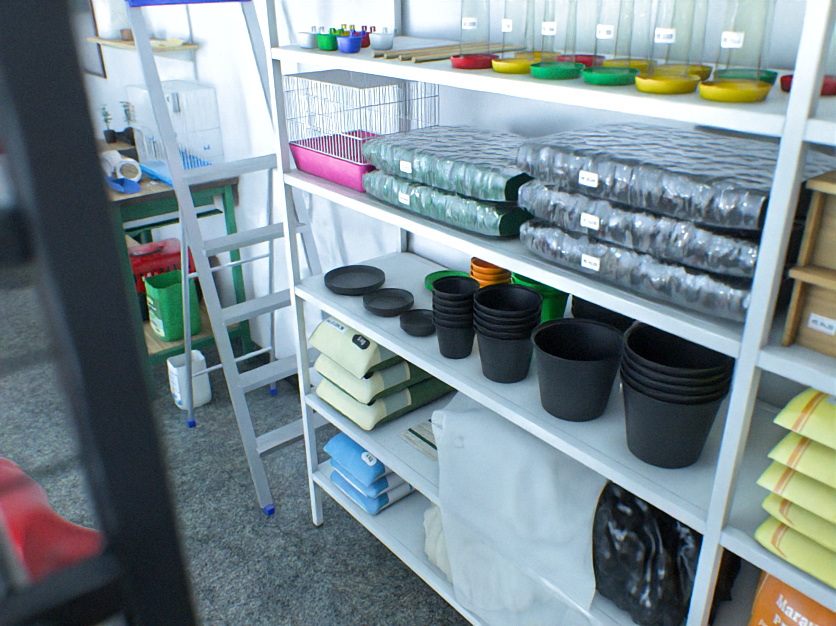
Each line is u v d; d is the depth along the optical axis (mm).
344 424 2045
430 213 1505
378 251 2414
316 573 2233
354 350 1960
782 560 1071
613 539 1386
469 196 1441
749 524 1141
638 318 1134
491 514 1625
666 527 1363
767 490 1213
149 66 2220
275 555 2305
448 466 1711
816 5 816
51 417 3046
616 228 1140
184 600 349
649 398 1200
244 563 2276
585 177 1147
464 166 1396
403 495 2184
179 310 3176
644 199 1081
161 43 3014
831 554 1032
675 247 1070
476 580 1712
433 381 2114
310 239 2561
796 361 961
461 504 1689
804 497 1018
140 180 3017
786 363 965
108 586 307
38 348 3610
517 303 1568
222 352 2377
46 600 294
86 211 262
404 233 2235
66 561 1727
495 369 1523
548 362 1359
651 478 1247
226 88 2939
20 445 2868
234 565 2269
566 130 1665
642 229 1105
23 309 4034
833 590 1018
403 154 1519
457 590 1800
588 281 1216
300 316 2084
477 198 1429
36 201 251
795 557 1056
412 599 2135
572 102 1115
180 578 343
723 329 1048
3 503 1683
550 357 1348
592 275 1239
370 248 2447
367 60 1487
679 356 1321
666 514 1403
